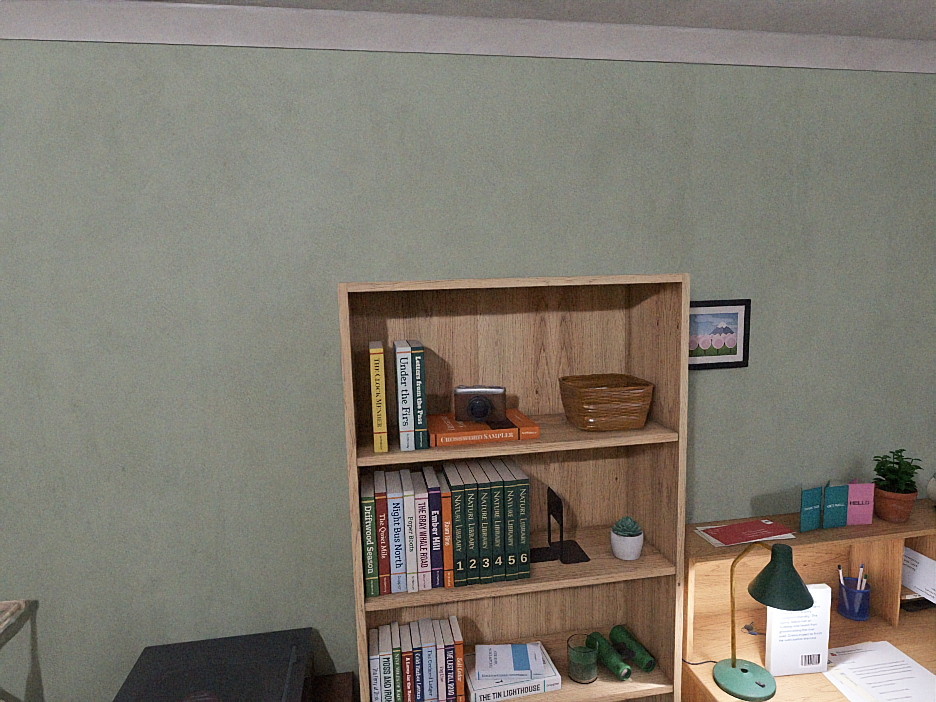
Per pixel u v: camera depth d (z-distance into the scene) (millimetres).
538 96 1539
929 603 1809
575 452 1658
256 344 1492
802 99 1668
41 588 1474
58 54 1340
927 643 1630
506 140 1539
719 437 1753
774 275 1720
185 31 1361
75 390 1432
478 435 1357
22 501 1442
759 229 1694
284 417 1526
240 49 1404
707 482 1765
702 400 1729
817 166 1702
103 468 1465
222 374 1487
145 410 1466
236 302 1472
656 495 1525
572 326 1612
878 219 1757
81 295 1409
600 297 1616
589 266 1619
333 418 1549
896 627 1706
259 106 1426
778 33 1571
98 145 1376
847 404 1817
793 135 1677
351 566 1606
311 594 1596
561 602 1708
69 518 1465
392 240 1519
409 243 1528
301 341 1511
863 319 1790
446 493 1344
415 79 1481
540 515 1663
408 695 1388
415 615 1635
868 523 1717
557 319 1602
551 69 1536
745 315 1698
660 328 1462
